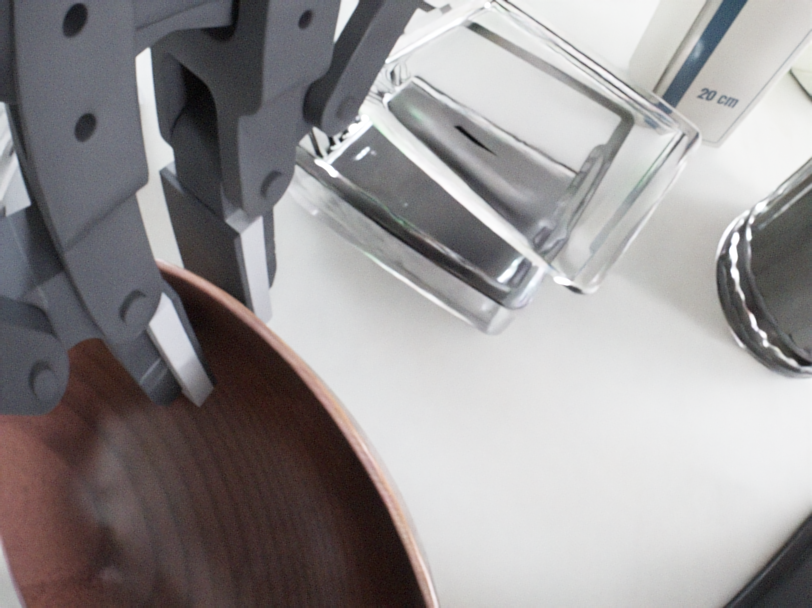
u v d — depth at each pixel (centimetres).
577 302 14.2
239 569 5.7
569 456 11.5
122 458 5.1
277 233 11.8
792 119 24.1
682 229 17.3
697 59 15.8
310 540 7.0
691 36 14.9
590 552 10.1
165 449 6.3
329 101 6.3
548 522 10.3
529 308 13.6
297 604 5.8
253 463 7.4
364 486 7.2
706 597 10.0
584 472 11.4
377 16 6.3
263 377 7.5
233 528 6.3
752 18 14.1
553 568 9.6
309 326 10.9
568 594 9.2
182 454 6.5
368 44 6.5
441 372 11.6
